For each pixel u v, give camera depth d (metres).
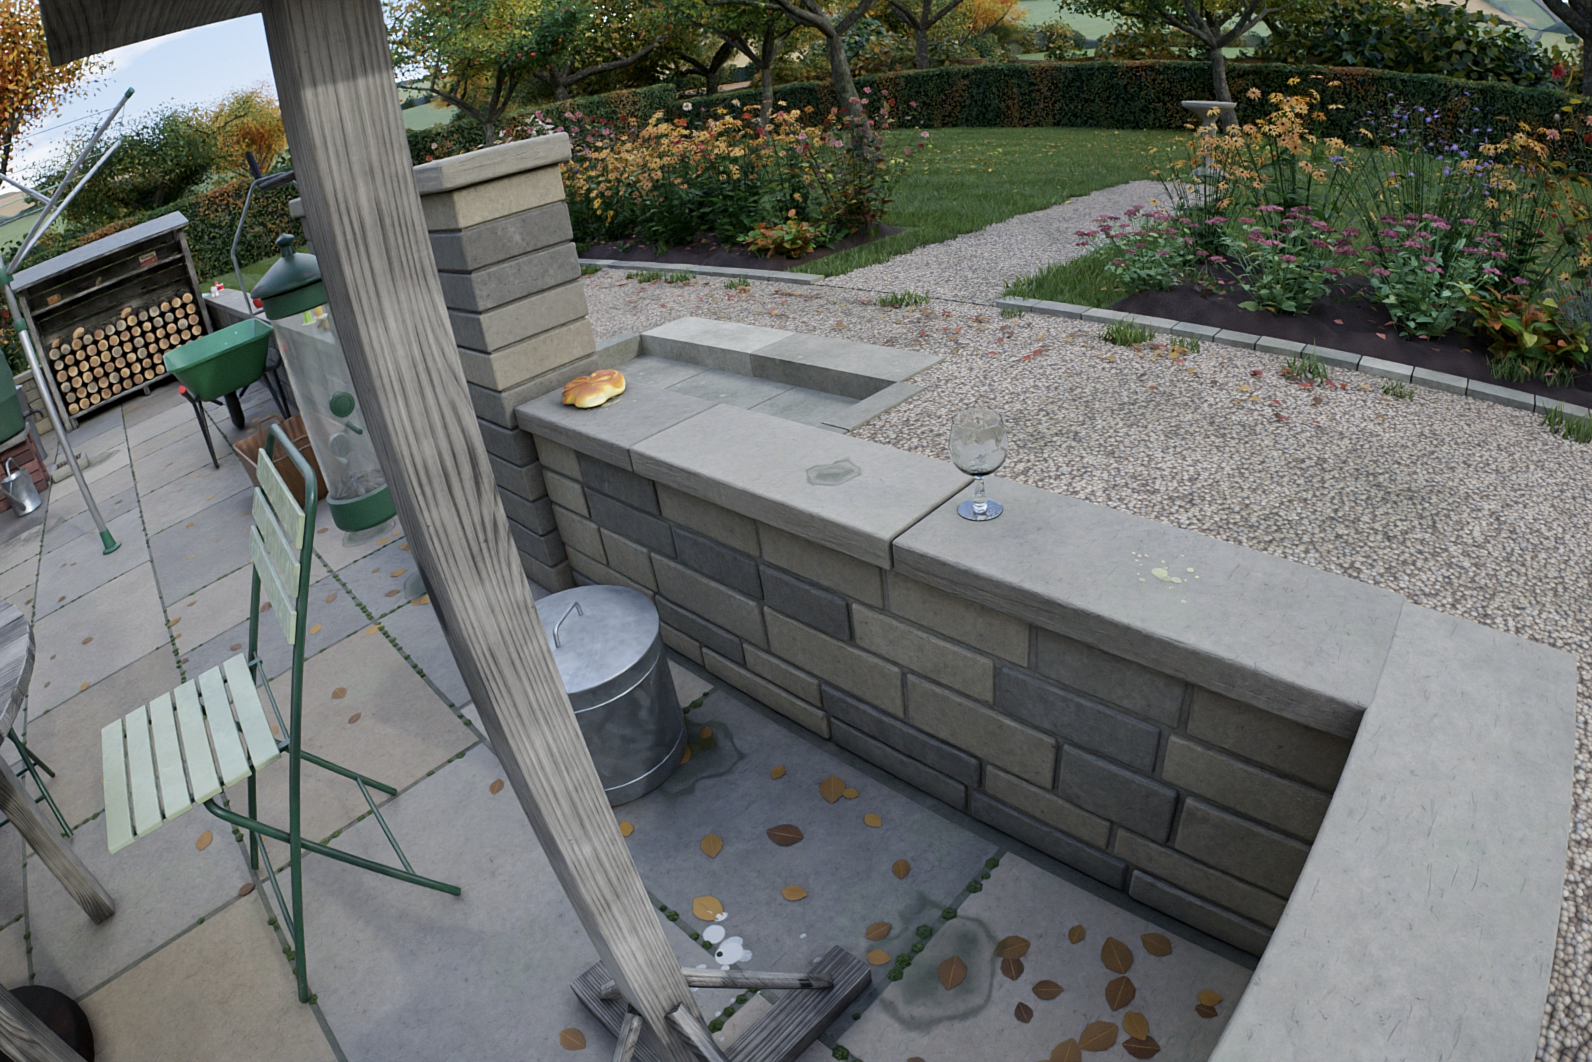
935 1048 1.050
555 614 1.580
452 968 1.217
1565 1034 0.737
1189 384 2.790
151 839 1.469
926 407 2.835
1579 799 1.052
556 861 0.687
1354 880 0.610
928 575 1.191
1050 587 1.066
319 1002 1.142
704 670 1.890
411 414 0.476
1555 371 2.461
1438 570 1.678
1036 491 1.293
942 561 1.160
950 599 1.227
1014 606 1.100
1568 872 0.945
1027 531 1.193
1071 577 1.080
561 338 2.013
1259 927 1.056
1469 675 0.791
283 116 0.404
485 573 0.544
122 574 2.694
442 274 1.896
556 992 1.178
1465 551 1.722
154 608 2.418
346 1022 1.112
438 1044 1.087
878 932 1.241
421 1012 1.138
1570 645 1.369
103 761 1.041
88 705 1.931
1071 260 4.518
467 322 1.891
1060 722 1.172
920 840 1.400
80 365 5.132
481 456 0.521
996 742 1.290
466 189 1.714
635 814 1.519
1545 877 0.550
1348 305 3.245
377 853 1.450
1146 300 3.529
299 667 1.035
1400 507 1.934
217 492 3.320
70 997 1.078
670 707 1.584
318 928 1.283
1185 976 1.081
